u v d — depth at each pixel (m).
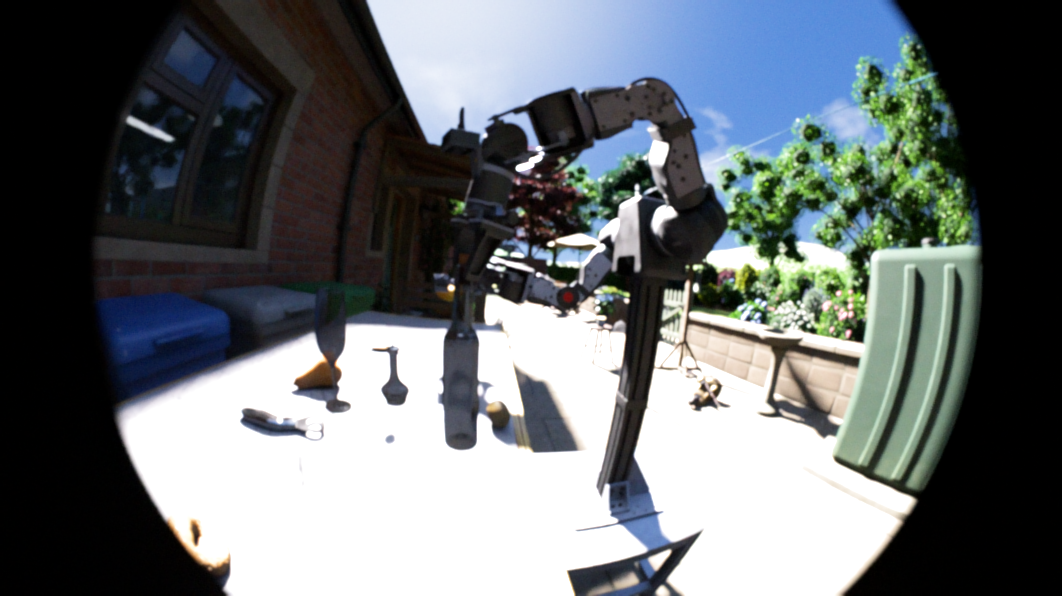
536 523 0.204
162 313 0.164
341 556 0.094
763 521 0.503
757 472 0.863
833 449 0.599
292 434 0.232
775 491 0.653
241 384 0.268
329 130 1.442
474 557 0.146
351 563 0.092
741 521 0.570
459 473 0.277
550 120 0.317
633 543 0.357
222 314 0.386
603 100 0.288
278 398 0.296
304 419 0.269
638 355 0.519
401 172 3.190
